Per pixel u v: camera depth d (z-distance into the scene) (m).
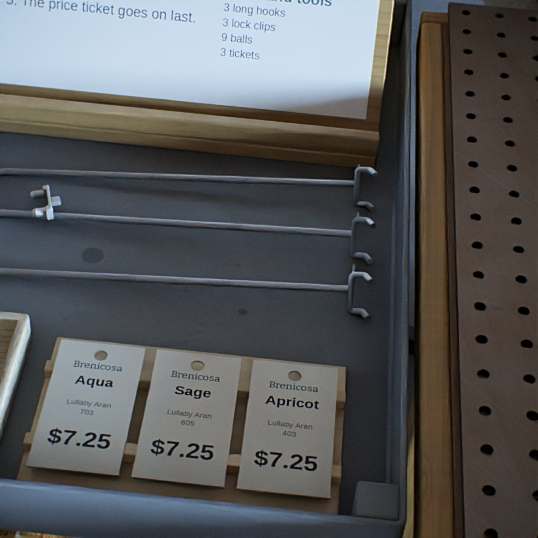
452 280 0.707
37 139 0.844
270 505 0.637
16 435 0.665
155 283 0.752
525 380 0.656
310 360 0.715
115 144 0.845
